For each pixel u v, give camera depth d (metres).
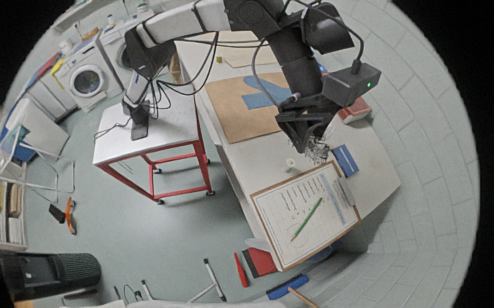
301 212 0.457
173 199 1.339
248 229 1.308
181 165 1.419
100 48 0.977
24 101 0.612
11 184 0.982
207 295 1.157
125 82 1.538
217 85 0.566
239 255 1.253
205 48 0.652
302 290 0.901
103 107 1.585
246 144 0.507
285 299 0.890
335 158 0.514
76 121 1.528
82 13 0.600
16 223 0.921
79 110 1.579
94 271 1.031
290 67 0.188
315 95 0.192
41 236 1.114
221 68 0.605
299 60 0.175
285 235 0.438
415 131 0.377
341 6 0.332
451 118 0.190
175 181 1.379
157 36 0.197
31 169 1.313
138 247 1.218
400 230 0.578
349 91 0.118
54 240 1.132
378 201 0.485
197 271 1.203
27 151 1.110
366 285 0.566
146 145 0.551
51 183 1.292
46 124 1.016
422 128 0.339
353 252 1.003
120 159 0.564
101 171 1.369
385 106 0.471
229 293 1.170
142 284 1.117
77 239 1.175
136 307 0.365
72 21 0.598
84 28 0.815
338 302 0.584
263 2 0.112
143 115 0.547
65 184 1.306
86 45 0.818
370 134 0.565
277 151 0.507
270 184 0.478
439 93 0.198
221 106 0.537
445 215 0.304
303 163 0.502
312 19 0.119
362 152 0.534
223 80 0.575
